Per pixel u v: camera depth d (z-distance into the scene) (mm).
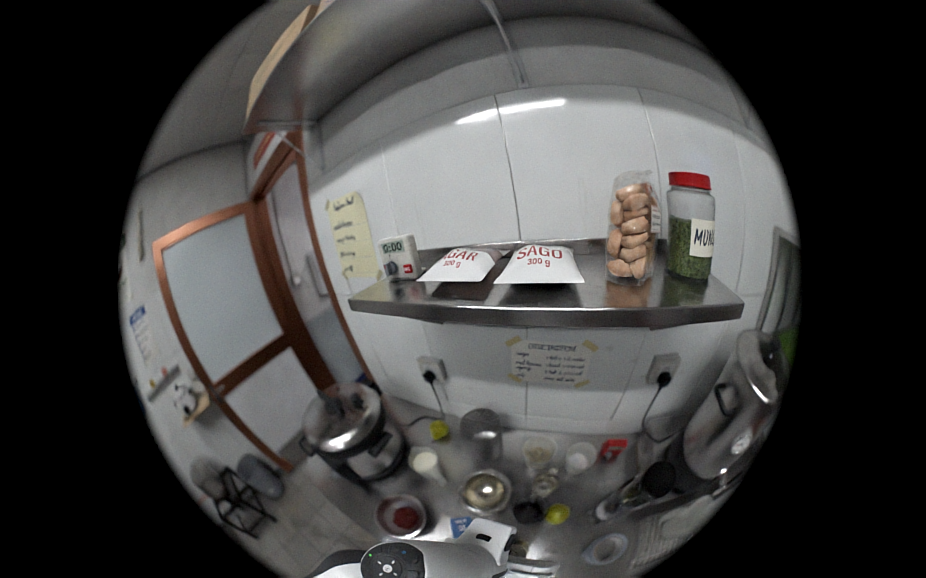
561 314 209
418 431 706
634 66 149
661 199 256
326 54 197
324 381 1556
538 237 395
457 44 267
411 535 271
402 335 684
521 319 230
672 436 285
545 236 389
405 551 71
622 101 208
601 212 324
